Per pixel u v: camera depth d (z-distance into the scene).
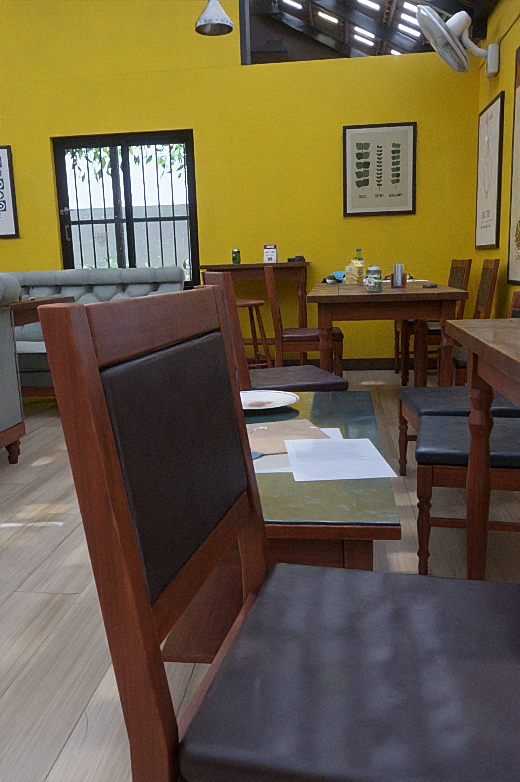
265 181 5.234
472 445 1.535
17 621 1.731
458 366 2.910
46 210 5.487
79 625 1.702
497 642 0.775
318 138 5.124
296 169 5.188
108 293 4.543
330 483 1.314
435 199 5.109
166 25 5.097
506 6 4.117
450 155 5.035
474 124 4.973
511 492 2.546
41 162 5.415
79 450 0.581
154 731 0.620
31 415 4.167
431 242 5.174
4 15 5.225
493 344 1.113
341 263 5.287
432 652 0.760
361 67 4.990
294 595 0.899
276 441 1.615
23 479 2.902
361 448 1.545
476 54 4.354
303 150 5.155
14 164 5.445
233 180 5.261
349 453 1.505
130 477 0.622
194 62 5.125
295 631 0.812
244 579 1.002
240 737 0.634
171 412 0.728
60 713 1.368
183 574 0.726
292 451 1.525
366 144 5.072
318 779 0.591
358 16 5.846
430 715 0.656
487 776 0.577
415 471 2.833
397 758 0.601
